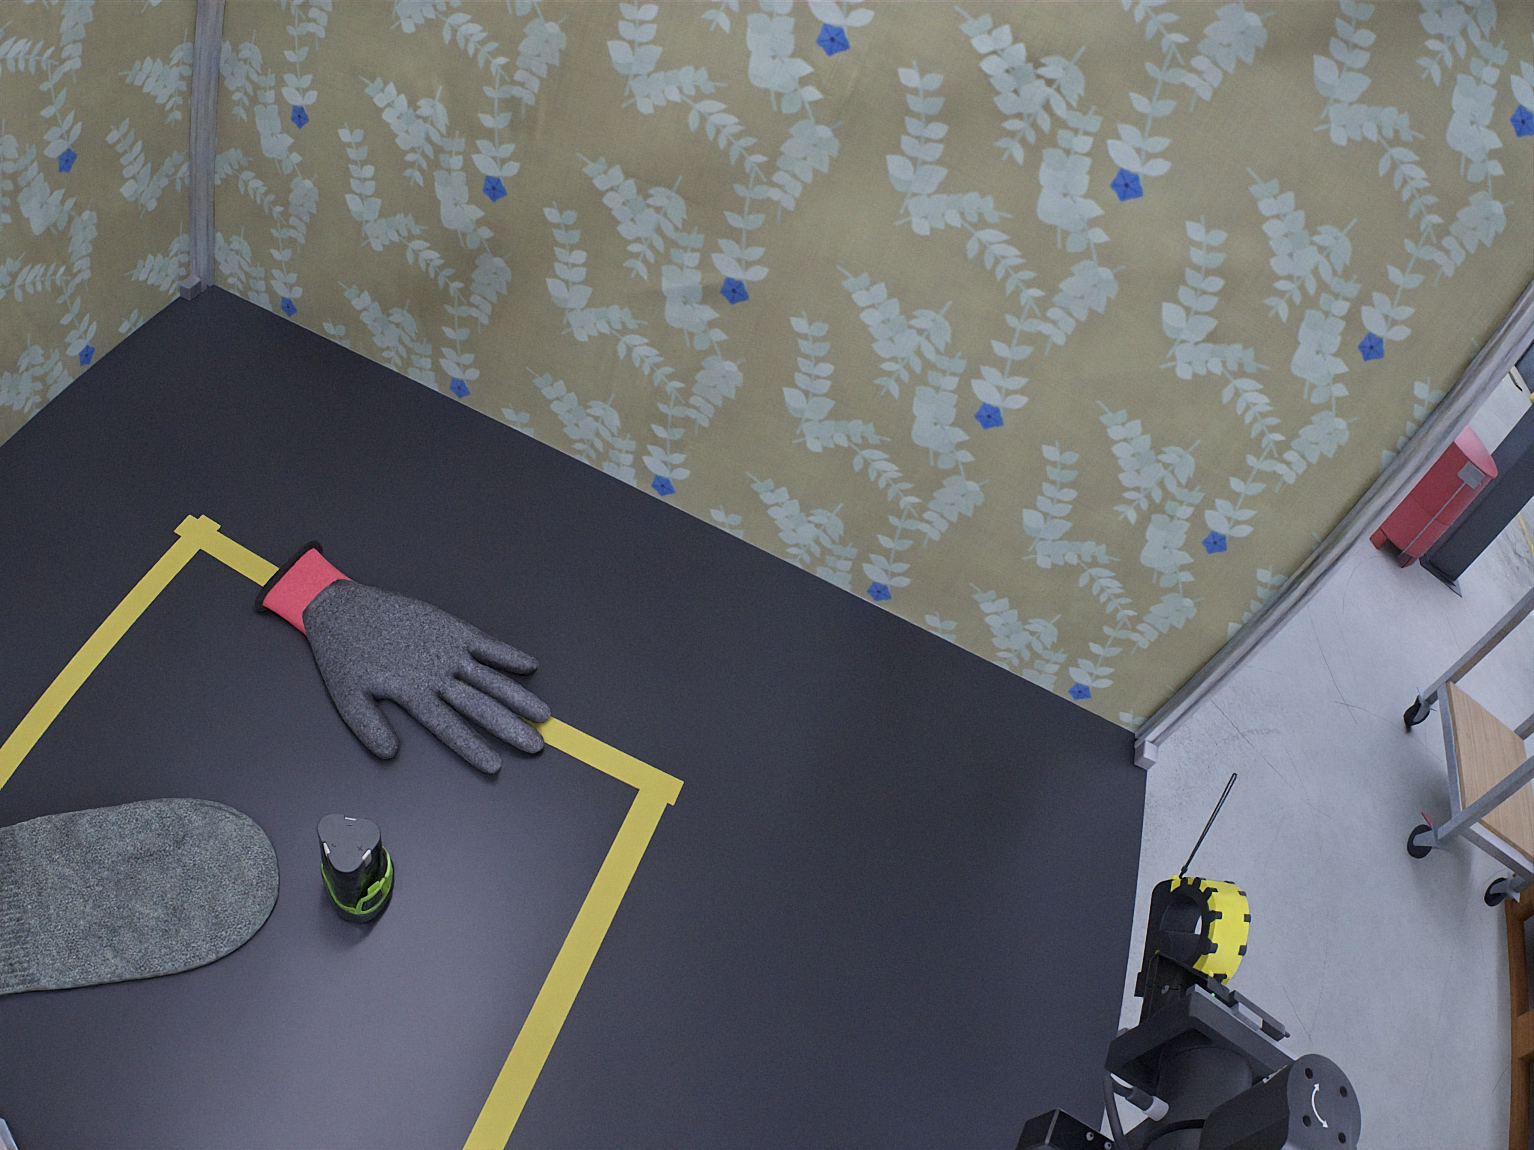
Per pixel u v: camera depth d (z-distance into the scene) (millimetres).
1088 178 584
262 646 666
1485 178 463
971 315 681
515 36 633
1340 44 455
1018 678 895
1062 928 731
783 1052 602
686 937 637
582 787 687
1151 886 1915
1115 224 598
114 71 597
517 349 832
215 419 783
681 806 703
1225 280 594
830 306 713
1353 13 437
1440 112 451
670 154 668
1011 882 746
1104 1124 1518
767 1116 568
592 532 844
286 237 823
